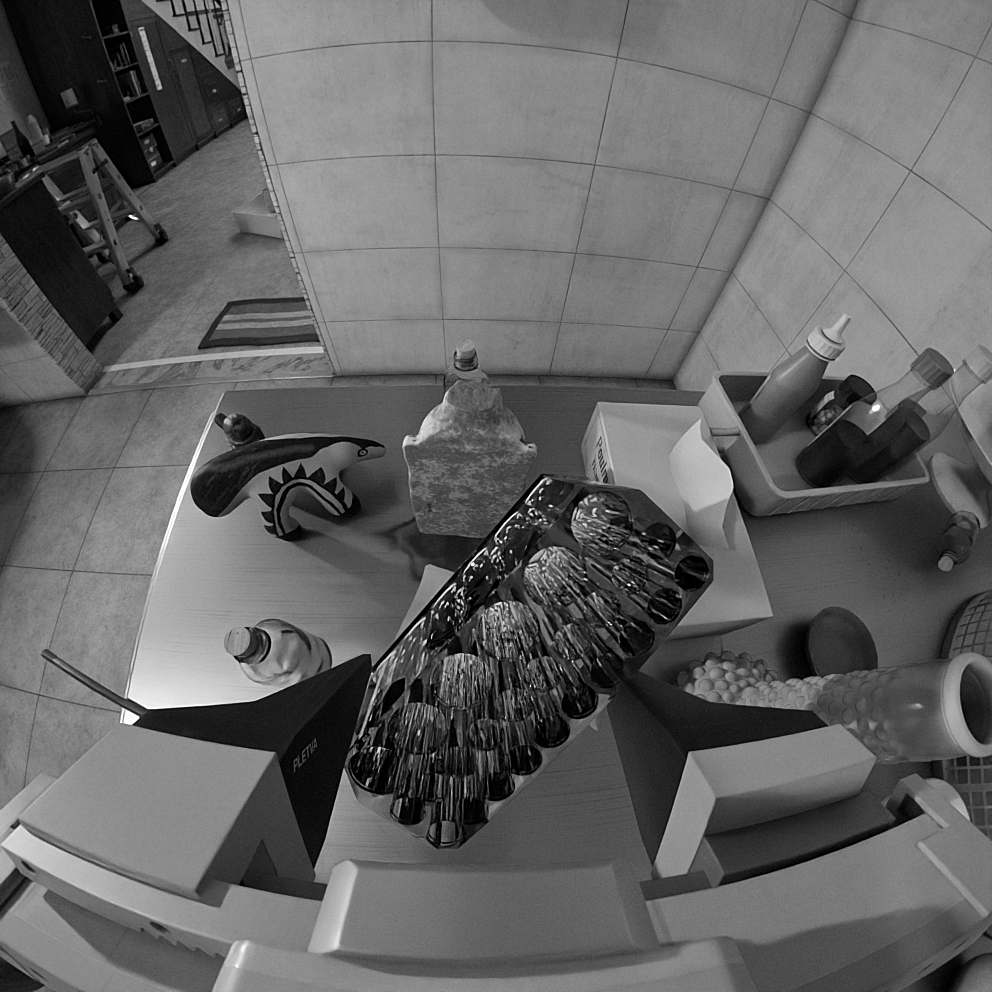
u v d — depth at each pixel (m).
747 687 0.212
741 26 0.534
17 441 1.171
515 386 0.415
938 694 0.097
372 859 0.204
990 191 0.353
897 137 0.486
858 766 0.055
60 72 1.525
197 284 1.721
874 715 0.119
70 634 0.860
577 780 0.239
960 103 0.338
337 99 0.669
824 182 0.698
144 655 0.250
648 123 0.748
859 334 0.692
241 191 2.381
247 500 0.325
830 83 0.586
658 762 0.075
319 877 0.194
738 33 0.548
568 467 0.367
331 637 0.275
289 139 0.726
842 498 0.343
